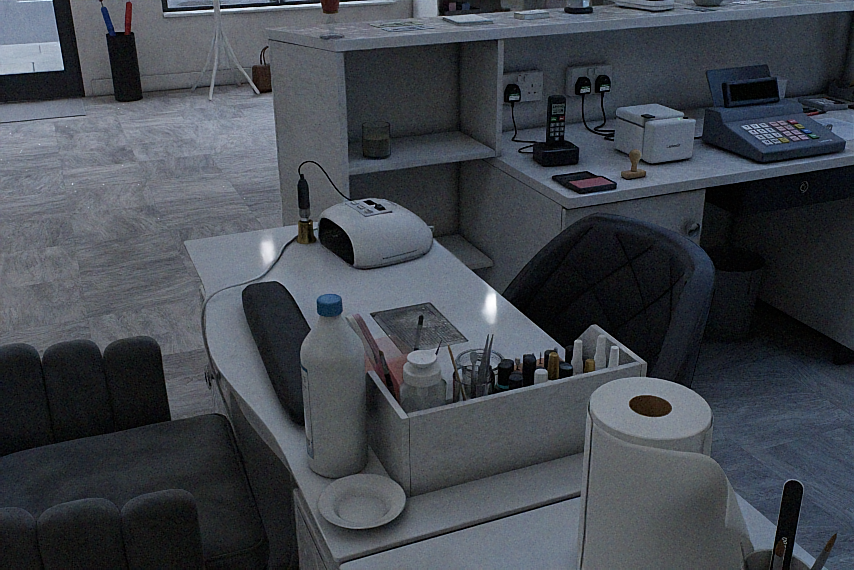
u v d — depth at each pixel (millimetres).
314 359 1143
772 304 3268
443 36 2413
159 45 7063
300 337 1479
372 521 1107
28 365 1781
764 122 2656
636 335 1838
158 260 3942
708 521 947
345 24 2556
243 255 1945
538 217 2434
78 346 1815
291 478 1957
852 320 2938
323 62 2370
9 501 1636
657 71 3023
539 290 1968
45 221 4414
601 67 2892
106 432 1877
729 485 878
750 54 3142
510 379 1201
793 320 3342
